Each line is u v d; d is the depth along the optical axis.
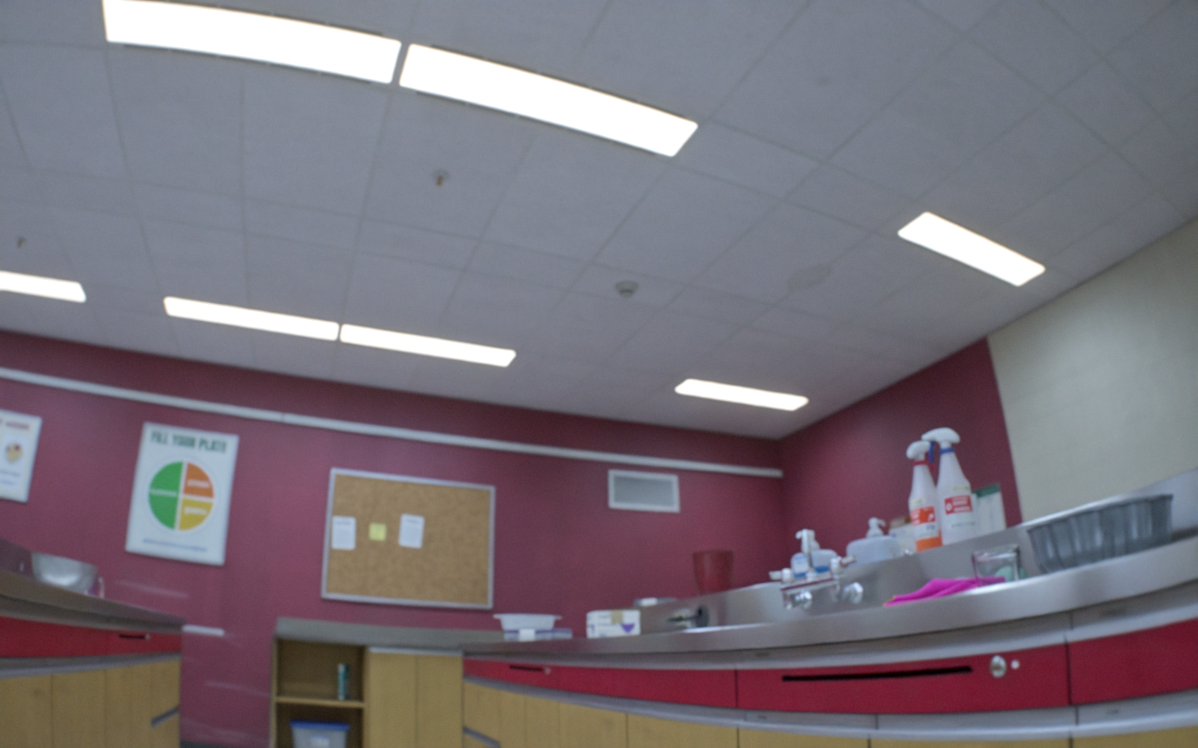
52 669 0.961
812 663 0.935
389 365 4.610
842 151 2.662
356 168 2.705
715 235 3.256
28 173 2.401
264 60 2.094
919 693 0.744
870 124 2.500
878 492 5.071
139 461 4.008
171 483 4.070
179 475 4.113
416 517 4.733
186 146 2.448
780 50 2.172
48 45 1.780
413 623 4.465
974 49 2.075
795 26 2.066
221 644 3.860
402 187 2.847
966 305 3.902
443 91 2.345
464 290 3.699
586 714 1.612
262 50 2.057
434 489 4.863
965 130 2.483
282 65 2.147
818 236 3.254
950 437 1.577
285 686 3.922
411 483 4.807
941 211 3.018
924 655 0.752
